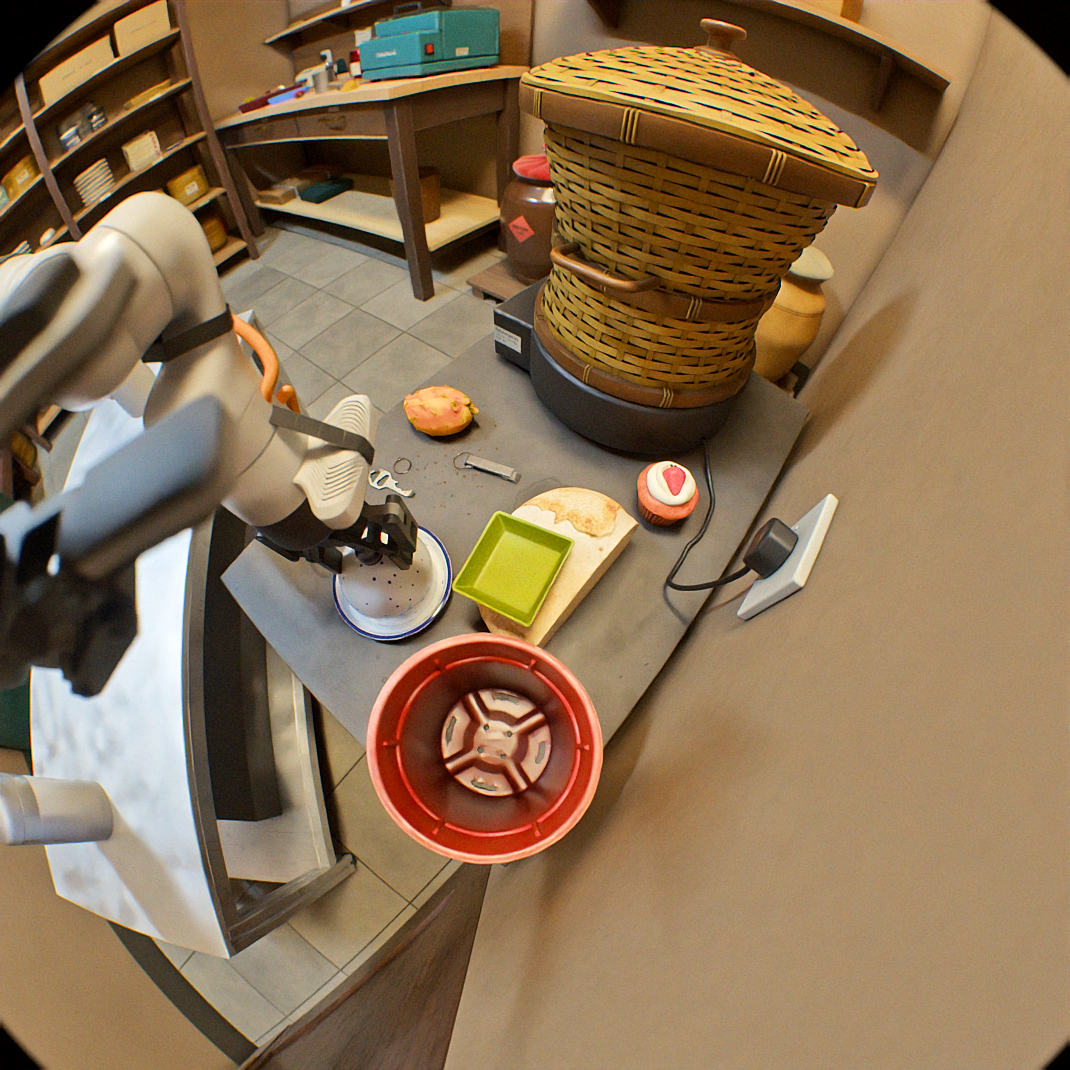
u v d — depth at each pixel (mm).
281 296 1477
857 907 60
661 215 268
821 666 164
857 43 264
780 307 857
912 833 62
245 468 201
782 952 67
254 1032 500
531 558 403
